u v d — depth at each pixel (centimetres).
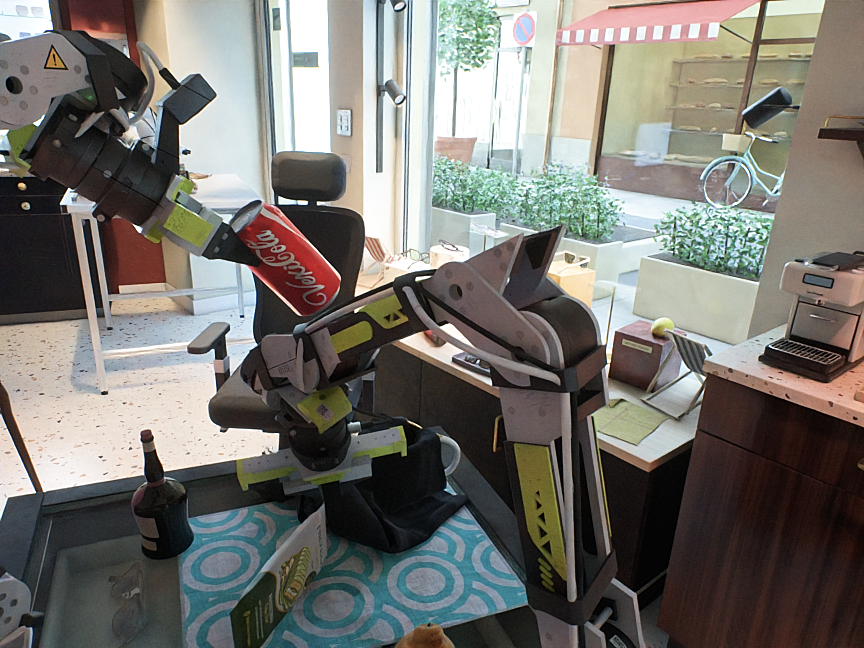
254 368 66.6
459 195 614.4
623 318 452.1
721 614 160.4
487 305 43.9
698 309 422.2
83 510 91.1
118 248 437.7
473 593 76.1
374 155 309.9
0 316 393.1
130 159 54.3
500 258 42.7
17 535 82.9
